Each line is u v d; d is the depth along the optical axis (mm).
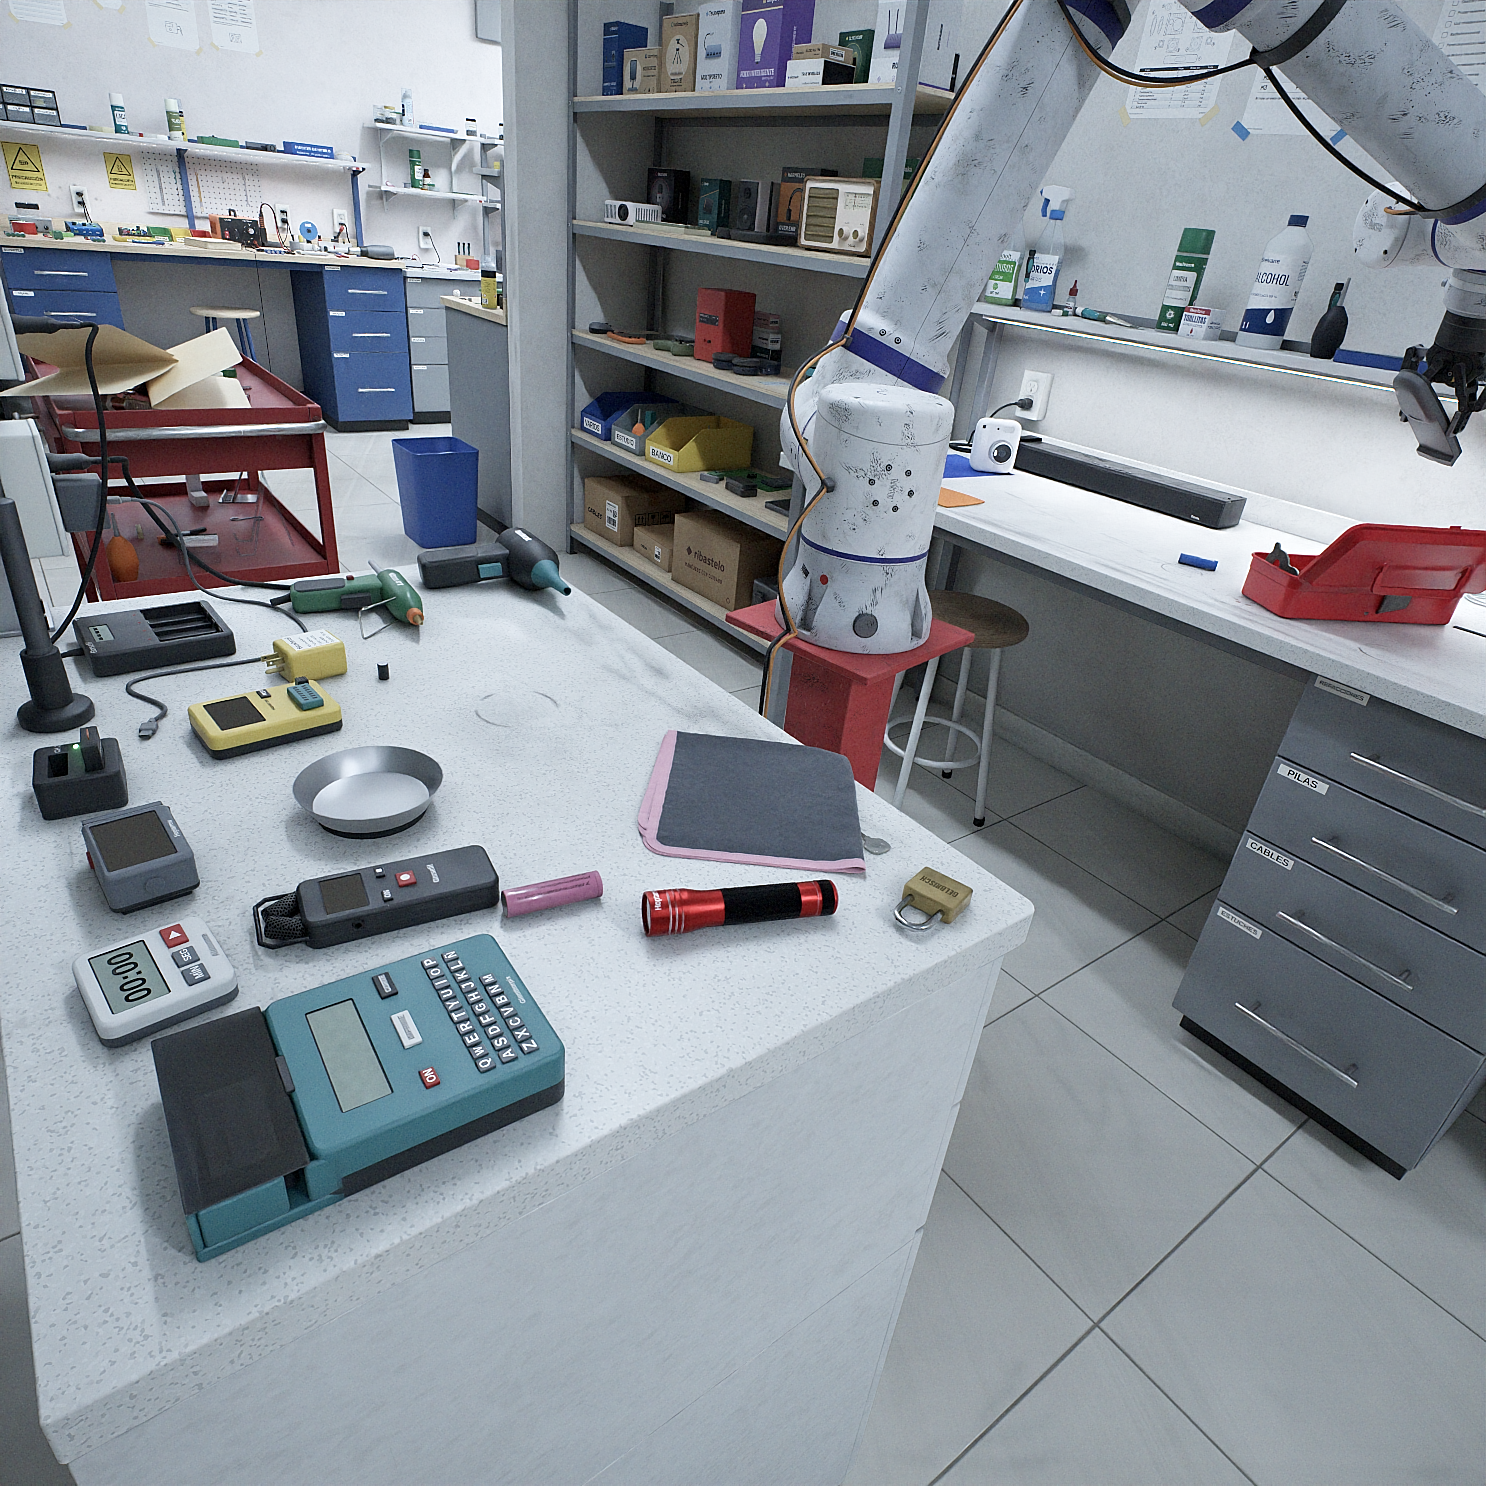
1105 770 2552
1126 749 2501
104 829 609
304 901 586
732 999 576
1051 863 2265
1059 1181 1490
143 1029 506
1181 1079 1702
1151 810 2468
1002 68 1058
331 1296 414
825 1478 989
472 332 3781
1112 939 2035
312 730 793
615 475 3839
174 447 1844
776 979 595
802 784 795
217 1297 397
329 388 5304
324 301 5028
